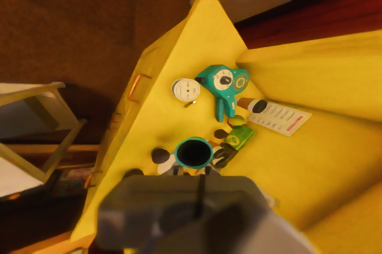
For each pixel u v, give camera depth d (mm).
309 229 335
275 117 488
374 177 297
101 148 814
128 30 723
